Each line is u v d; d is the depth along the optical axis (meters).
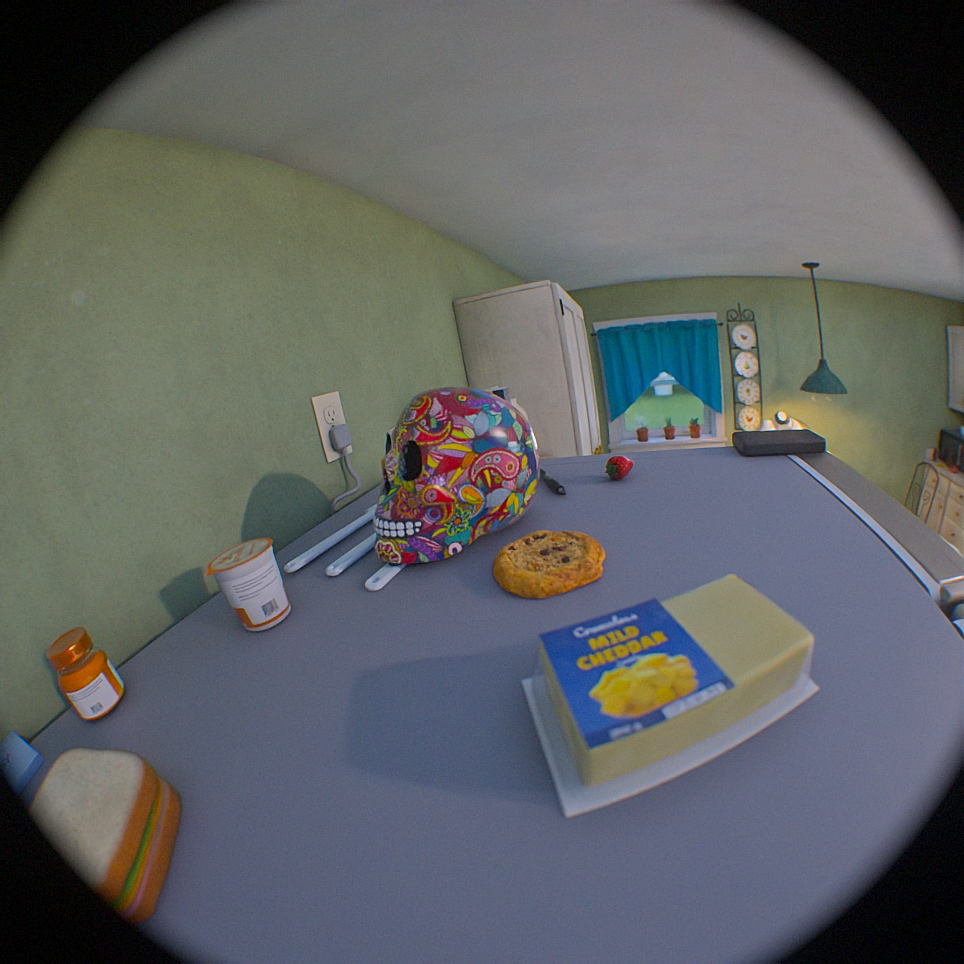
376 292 0.757
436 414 0.335
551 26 0.226
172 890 0.070
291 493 0.548
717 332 2.271
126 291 0.273
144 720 0.183
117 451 0.291
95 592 0.254
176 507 0.365
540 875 0.099
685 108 0.391
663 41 0.222
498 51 0.282
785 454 0.462
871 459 2.095
